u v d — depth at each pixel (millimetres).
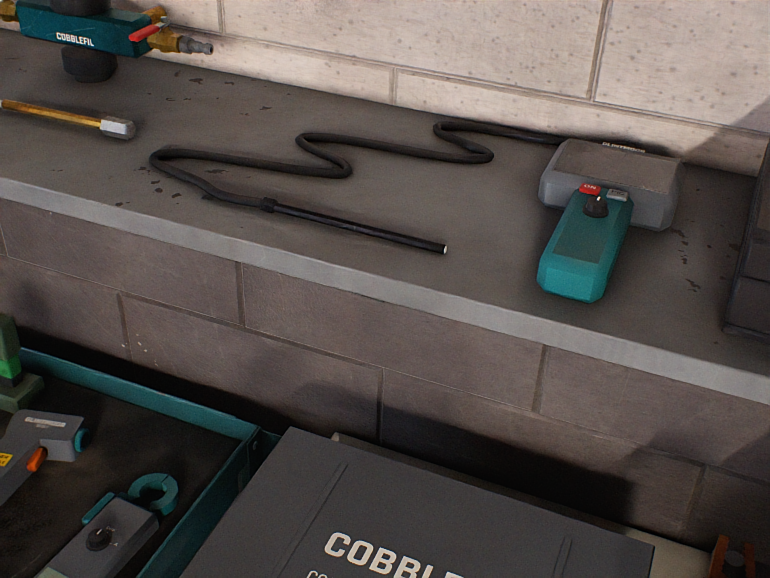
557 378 1017
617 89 814
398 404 1139
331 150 820
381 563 870
